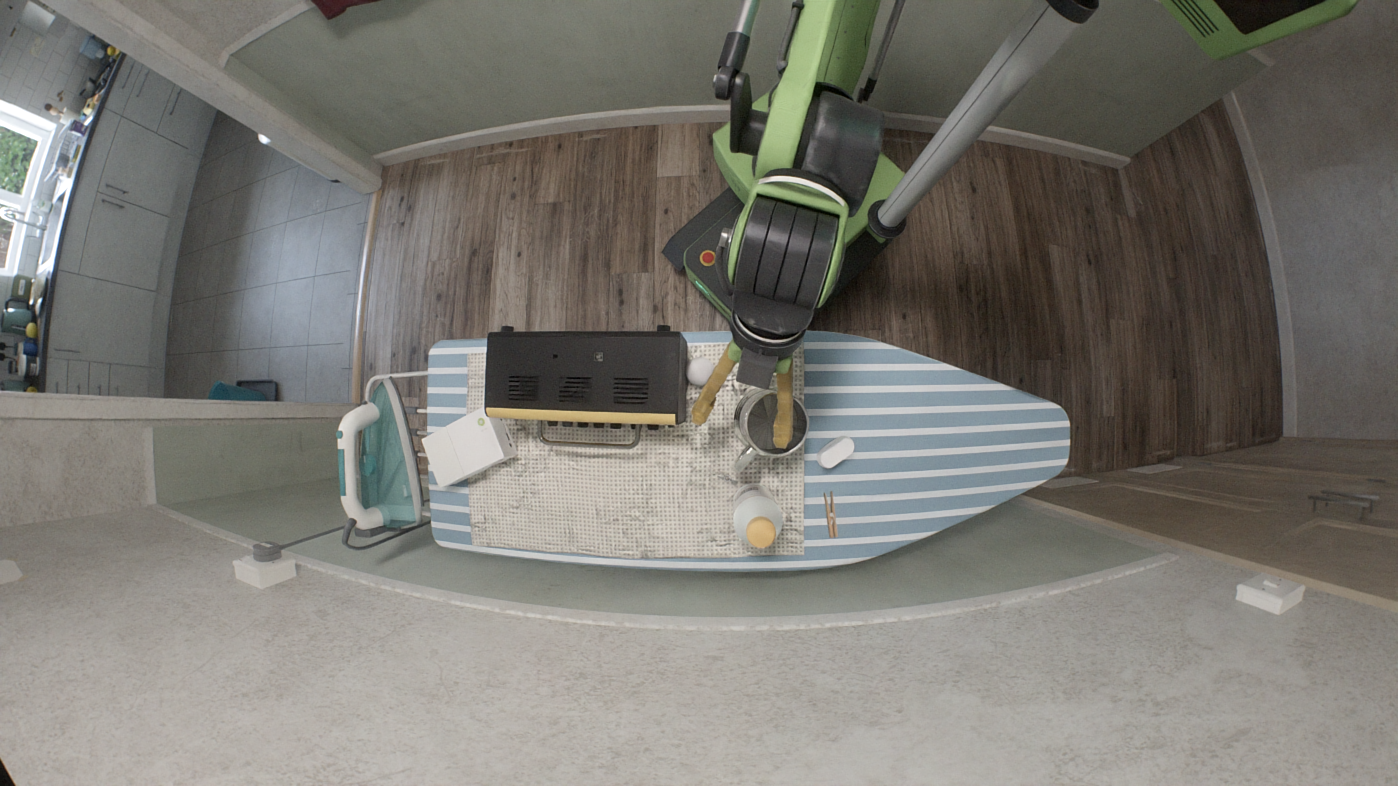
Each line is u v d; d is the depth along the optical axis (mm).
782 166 333
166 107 1408
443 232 1659
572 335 595
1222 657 267
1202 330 1481
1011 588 617
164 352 1730
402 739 290
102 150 1040
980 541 880
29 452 321
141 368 1524
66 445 427
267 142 1245
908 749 310
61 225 869
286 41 838
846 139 312
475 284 1636
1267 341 1445
